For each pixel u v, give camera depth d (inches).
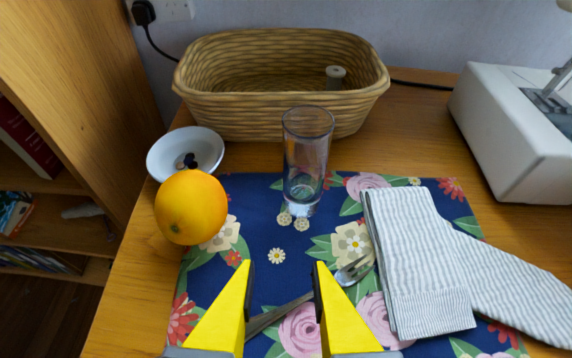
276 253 9.59
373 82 12.54
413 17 16.63
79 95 13.28
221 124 12.01
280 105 10.98
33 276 36.49
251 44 15.37
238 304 4.56
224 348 3.70
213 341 3.80
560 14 15.51
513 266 8.66
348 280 8.84
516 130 9.38
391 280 8.44
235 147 12.95
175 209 7.83
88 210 25.72
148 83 20.95
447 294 7.91
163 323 7.96
